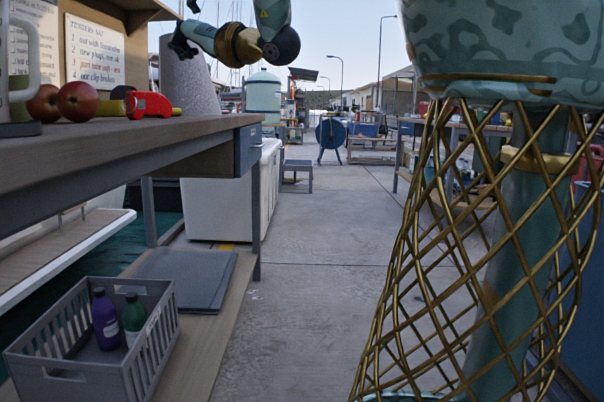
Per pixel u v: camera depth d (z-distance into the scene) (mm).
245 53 435
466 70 416
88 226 2729
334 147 5606
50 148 249
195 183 2126
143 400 747
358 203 3354
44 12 852
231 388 1052
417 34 448
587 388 870
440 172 455
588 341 899
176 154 607
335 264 2009
